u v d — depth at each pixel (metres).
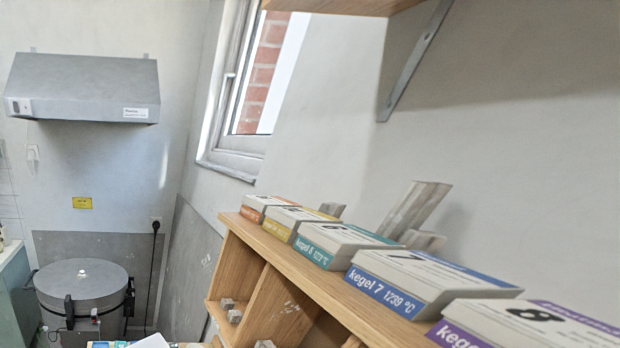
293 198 0.606
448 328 0.209
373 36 0.420
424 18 0.350
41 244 1.916
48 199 1.735
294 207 0.463
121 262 2.029
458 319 0.201
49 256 1.983
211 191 1.137
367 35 0.430
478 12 0.297
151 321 2.453
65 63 1.128
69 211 1.790
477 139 0.297
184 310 1.457
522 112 0.264
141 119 1.072
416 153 0.357
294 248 0.396
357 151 0.445
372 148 0.419
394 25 0.388
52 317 1.489
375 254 0.277
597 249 0.222
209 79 1.177
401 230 0.333
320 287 0.294
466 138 0.306
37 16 1.200
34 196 1.721
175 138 1.523
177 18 1.212
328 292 0.285
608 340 0.163
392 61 0.390
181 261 1.537
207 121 1.255
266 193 0.717
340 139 0.480
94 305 1.397
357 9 0.376
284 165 0.640
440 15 0.330
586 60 0.228
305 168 0.569
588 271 0.226
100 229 1.879
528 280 0.259
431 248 0.308
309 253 0.363
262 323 0.529
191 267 1.329
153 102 1.045
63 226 1.859
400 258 0.270
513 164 0.270
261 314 0.513
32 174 1.634
